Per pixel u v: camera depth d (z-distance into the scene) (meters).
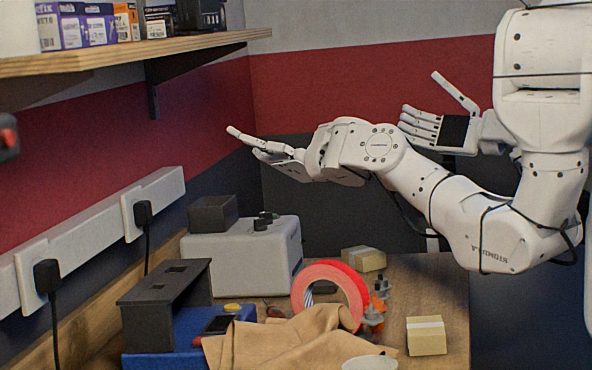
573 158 1.187
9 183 1.253
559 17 1.165
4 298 1.134
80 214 1.440
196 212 1.670
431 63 2.579
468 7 2.532
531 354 1.974
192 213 1.671
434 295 1.576
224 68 2.393
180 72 1.796
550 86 1.199
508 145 1.736
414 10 2.559
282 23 2.631
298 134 2.685
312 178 1.635
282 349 1.228
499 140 1.741
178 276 1.371
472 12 2.533
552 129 1.169
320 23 2.612
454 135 1.826
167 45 1.203
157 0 1.903
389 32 2.583
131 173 1.700
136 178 1.724
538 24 1.174
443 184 1.370
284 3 2.619
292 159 1.626
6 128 0.624
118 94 1.661
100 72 1.586
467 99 1.854
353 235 2.715
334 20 2.603
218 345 1.266
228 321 1.372
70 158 1.447
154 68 1.804
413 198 1.409
